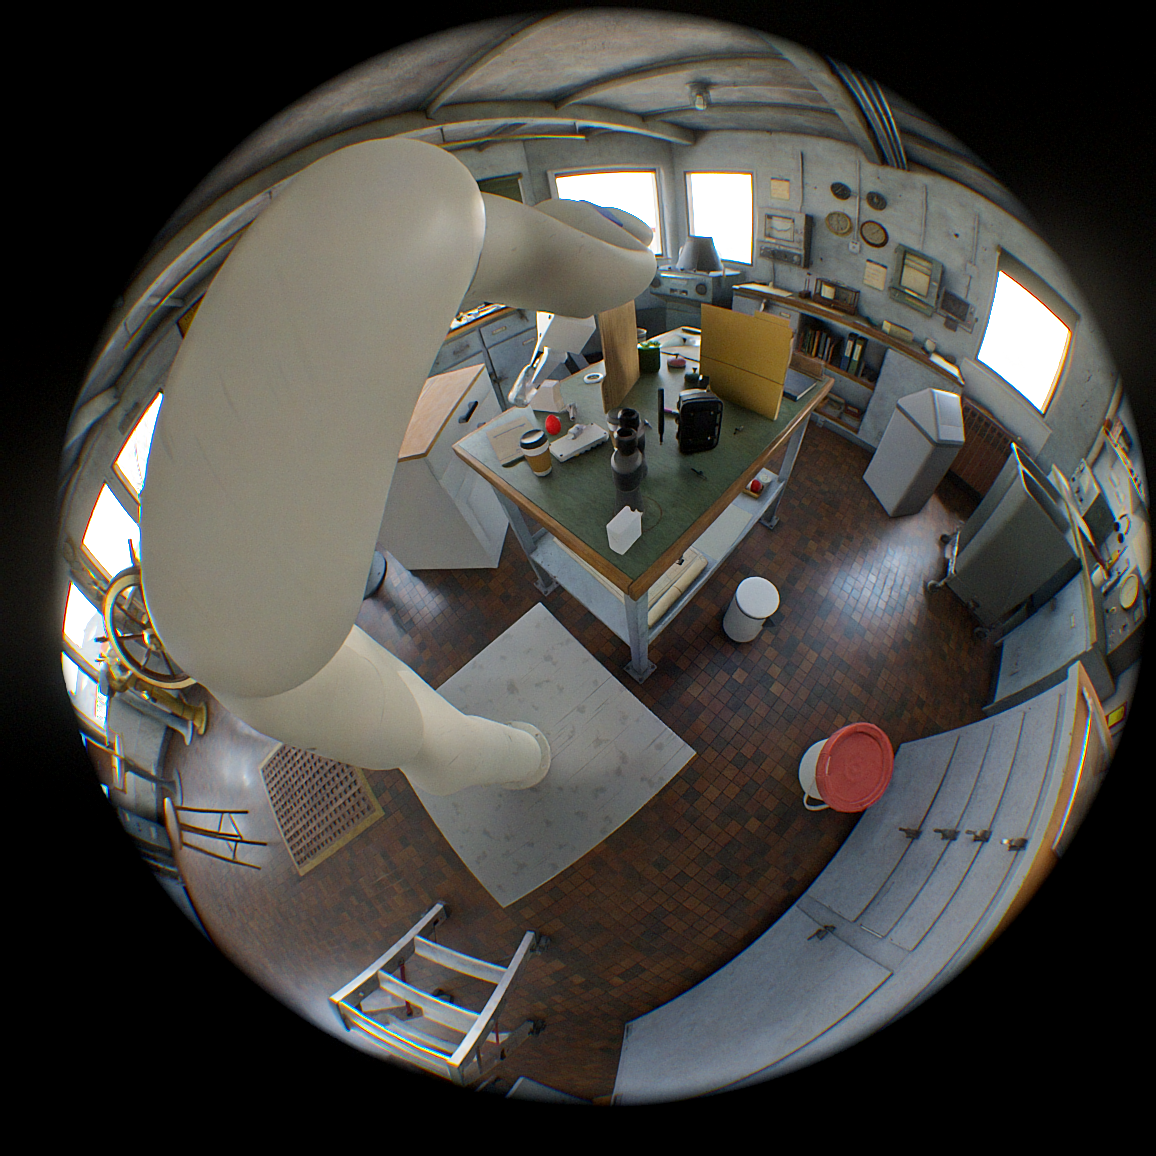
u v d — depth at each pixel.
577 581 1.274
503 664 0.613
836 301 1.502
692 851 0.891
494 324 1.877
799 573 1.486
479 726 0.316
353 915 0.631
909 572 1.372
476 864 0.391
